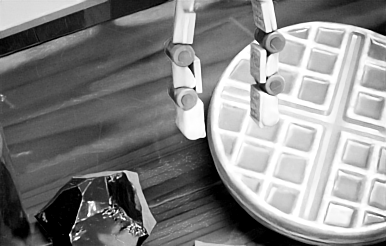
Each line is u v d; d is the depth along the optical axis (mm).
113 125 709
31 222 671
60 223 637
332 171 637
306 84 676
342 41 692
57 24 1919
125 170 651
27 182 687
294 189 632
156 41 747
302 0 762
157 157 693
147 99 719
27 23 719
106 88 726
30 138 706
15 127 712
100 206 627
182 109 550
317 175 640
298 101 667
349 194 629
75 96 723
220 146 651
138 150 697
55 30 1911
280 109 669
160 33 750
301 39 694
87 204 627
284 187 633
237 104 667
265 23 540
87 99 722
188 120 551
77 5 725
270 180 635
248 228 661
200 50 740
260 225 662
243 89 675
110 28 755
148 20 757
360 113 661
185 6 529
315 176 640
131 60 738
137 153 696
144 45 745
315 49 690
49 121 713
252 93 567
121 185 644
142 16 760
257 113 565
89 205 627
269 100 558
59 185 685
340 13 753
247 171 640
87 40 750
